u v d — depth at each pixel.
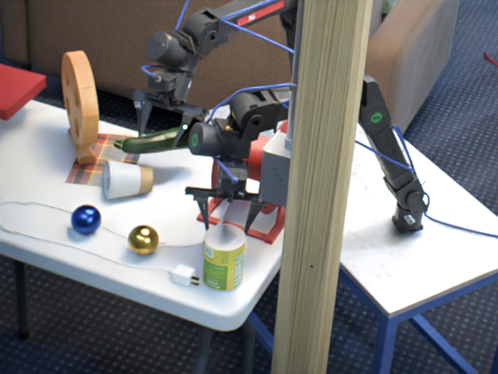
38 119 2.395
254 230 2.115
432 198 2.416
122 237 2.071
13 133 2.339
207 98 3.464
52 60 3.639
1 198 2.139
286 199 1.831
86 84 2.159
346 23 1.622
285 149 1.808
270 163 1.807
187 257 2.039
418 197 2.234
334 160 1.749
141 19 3.422
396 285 2.148
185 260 2.031
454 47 4.444
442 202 2.407
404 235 2.290
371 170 2.488
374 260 2.209
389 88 3.213
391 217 2.340
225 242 1.934
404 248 2.252
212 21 2.185
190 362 2.779
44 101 3.785
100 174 2.237
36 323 2.846
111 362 2.753
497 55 4.420
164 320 2.902
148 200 2.180
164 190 2.214
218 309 1.925
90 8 3.471
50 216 2.105
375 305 2.118
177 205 2.175
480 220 2.362
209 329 2.159
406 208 2.249
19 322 2.763
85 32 3.526
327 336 2.014
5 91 2.304
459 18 4.685
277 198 1.837
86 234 2.052
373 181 2.451
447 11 3.670
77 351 2.774
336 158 1.746
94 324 2.864
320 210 1.809
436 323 2.996
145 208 2.156
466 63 4.334
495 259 2.250
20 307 2.733
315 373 1.999
